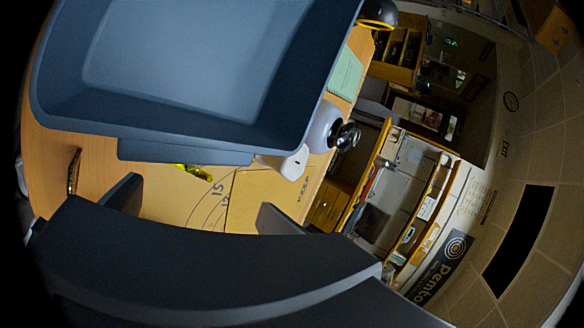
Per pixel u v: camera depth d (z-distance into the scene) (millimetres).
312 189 599
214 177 247
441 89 3826
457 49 2113
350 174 2333
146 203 154
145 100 117
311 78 230
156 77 121
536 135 725
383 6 224
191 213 227
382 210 2075
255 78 234
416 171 1915
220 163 139
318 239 54
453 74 4005
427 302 1504
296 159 304
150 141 79
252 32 191
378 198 2119
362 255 51
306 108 231
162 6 83
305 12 239
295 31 245
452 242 1539
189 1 104
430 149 1846
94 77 57
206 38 147
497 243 957
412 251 1675
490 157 1399
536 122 727
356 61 469
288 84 246
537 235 399
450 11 1433
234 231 327
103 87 71
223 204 282
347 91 499
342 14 212
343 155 2088
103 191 96
